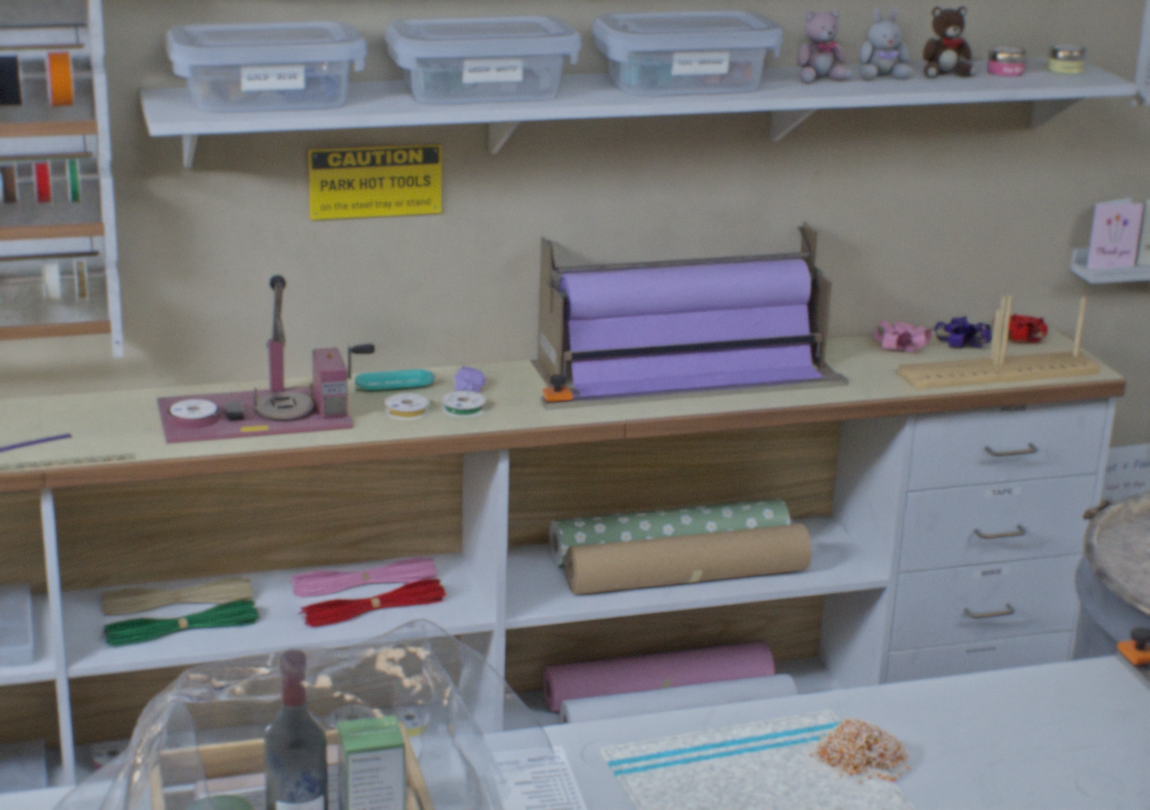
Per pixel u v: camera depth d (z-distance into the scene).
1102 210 4.231
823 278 4.010
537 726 4.249
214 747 2.501
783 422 3.874
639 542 4.041
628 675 4.297
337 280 3.876
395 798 2.353
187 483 3.955
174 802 2.516
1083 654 3.453
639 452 4.211
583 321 3.916
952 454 4.052
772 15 3.902
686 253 4.060
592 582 3.988
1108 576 3.333
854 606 4.328
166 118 3.438
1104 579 3.330
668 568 4.026
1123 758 2.760
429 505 4.124
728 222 4.058
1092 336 4.418
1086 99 3.944
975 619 4.240
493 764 2.694
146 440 3.631
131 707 4.123
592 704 4.156
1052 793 2.675
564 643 4.354
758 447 4.288
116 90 3.611
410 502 4.109
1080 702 2.894
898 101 3.772
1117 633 3.307
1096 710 2.875
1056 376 4.061
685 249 4.056
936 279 4.248
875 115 4.052
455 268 3.933
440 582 4.061
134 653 3.761
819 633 4.534
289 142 3.738
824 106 3.734
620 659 4.329
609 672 4.291
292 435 3.673
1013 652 4.306
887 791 2.658
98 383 3.826
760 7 3.889
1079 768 2.734
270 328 3.877
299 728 2.296
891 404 3.926
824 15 3.791
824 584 4.107
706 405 3.868
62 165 3.629
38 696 4.053
